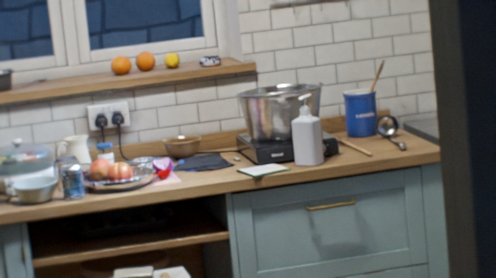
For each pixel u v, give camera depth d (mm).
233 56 5614
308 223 4966
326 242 4989
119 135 5335
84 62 5558
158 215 5212
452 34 426
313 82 5515
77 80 5415
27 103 5297
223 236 4907
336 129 5543
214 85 5436
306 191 4940
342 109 5555
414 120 5623
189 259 5500
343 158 5033
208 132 5457
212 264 5325
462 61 422
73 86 5289
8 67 5499
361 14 5516
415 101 5613
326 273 4998
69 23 5512
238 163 5134
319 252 4989
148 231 5034
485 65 423
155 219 5196
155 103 5398
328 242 4991
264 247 4945
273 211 4933
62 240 5027
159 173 4951
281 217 4942
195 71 5377
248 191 4905
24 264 4771
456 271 488
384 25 5542
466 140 426
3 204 4839
